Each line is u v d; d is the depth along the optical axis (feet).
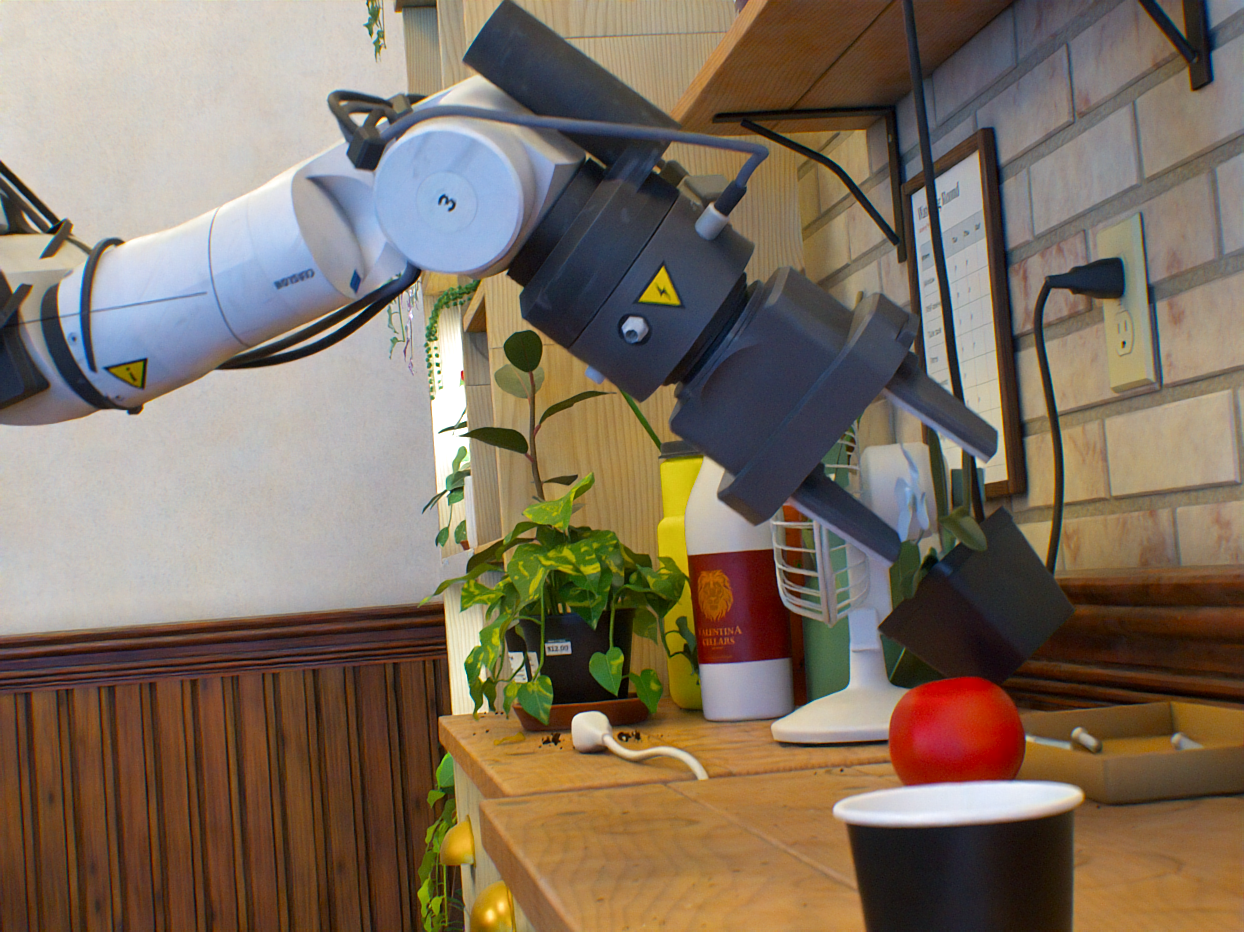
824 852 2.830
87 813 12.492
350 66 13.094
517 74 2.883
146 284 3.051
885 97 6.137
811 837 2.994
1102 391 4.773
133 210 12.843
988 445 2.986
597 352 2.950
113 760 12.553
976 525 2.962
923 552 6.300
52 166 12.797
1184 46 4.114
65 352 3.103
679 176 3.329
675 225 2.910
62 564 12.626
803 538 6.078
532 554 5.608
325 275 2.999
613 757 4.573
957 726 2.900
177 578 12.712
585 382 6.787
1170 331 4.373
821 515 3.072
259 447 12.839
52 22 12.863
